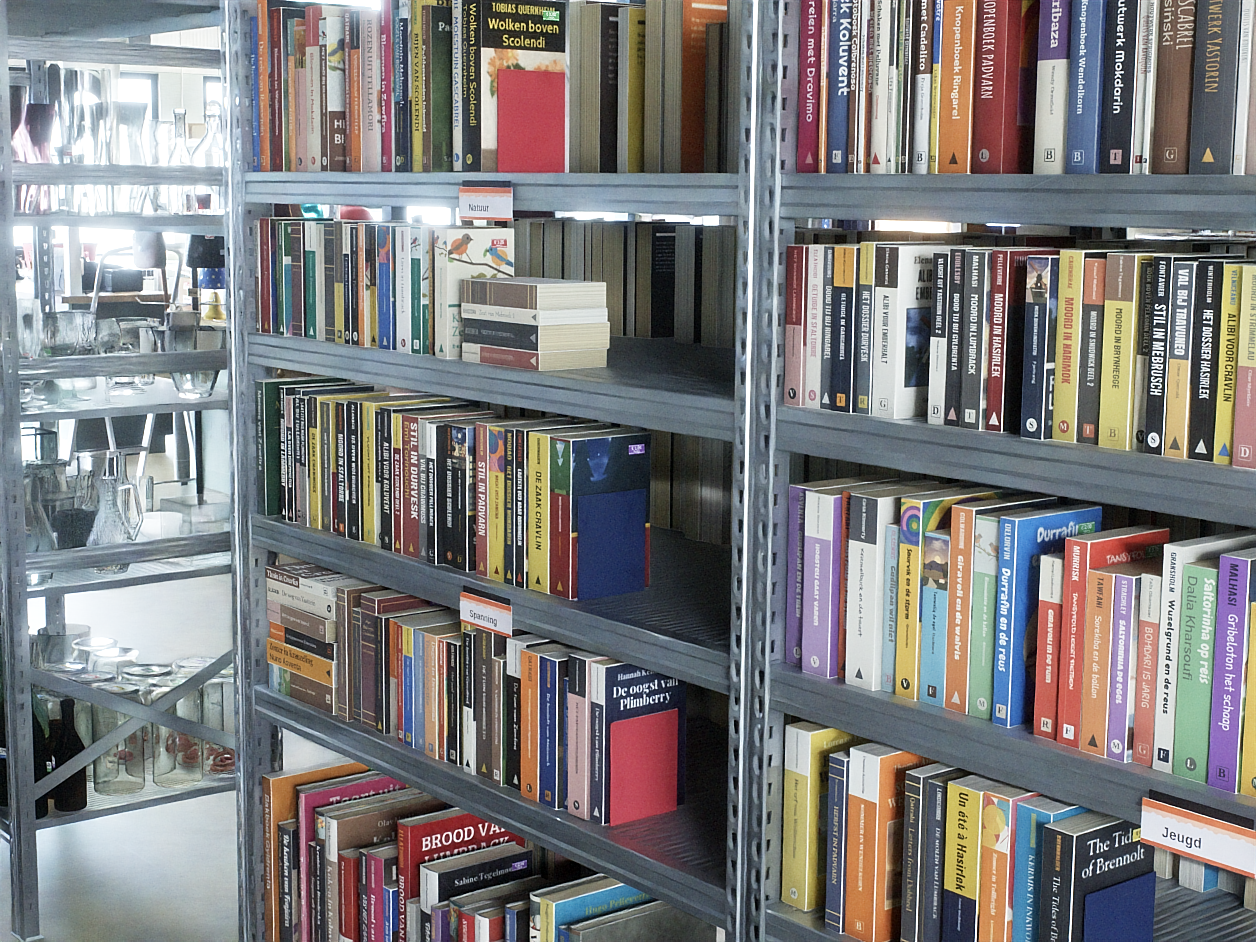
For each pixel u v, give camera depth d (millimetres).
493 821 2596
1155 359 1729
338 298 2840
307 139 2883
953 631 1955
